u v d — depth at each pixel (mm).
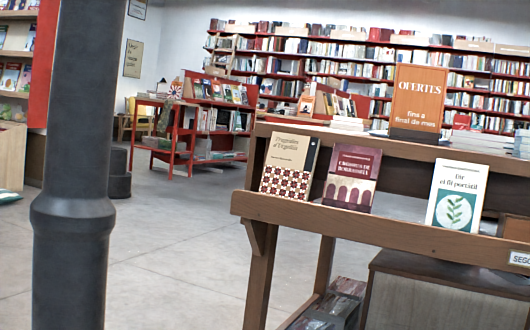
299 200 1344
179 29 9906
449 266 1742
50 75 4063
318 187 2200
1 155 3714
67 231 1195
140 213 3812
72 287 1229
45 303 1227
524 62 7227
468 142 1256
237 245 3288
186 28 9839
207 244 3216
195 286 2433
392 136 1365
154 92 5879
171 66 10009
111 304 2063
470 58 7522
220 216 4096
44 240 1214
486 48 7388
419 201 6424
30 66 4108
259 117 9257
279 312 2242
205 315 2101
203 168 6871
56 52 1207
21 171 3927
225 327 2008
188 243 3178
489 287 1529
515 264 1074
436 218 1204
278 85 8818
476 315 1535
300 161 1369
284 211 1298
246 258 3022
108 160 1295
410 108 1381
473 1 7696
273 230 1499
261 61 8938
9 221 3034
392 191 1348
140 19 9405
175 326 1950
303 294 2517
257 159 1537
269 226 1491
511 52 7268
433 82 1366
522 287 1557
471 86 7555
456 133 1269
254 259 1515
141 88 9824
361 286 2111
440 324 1582
